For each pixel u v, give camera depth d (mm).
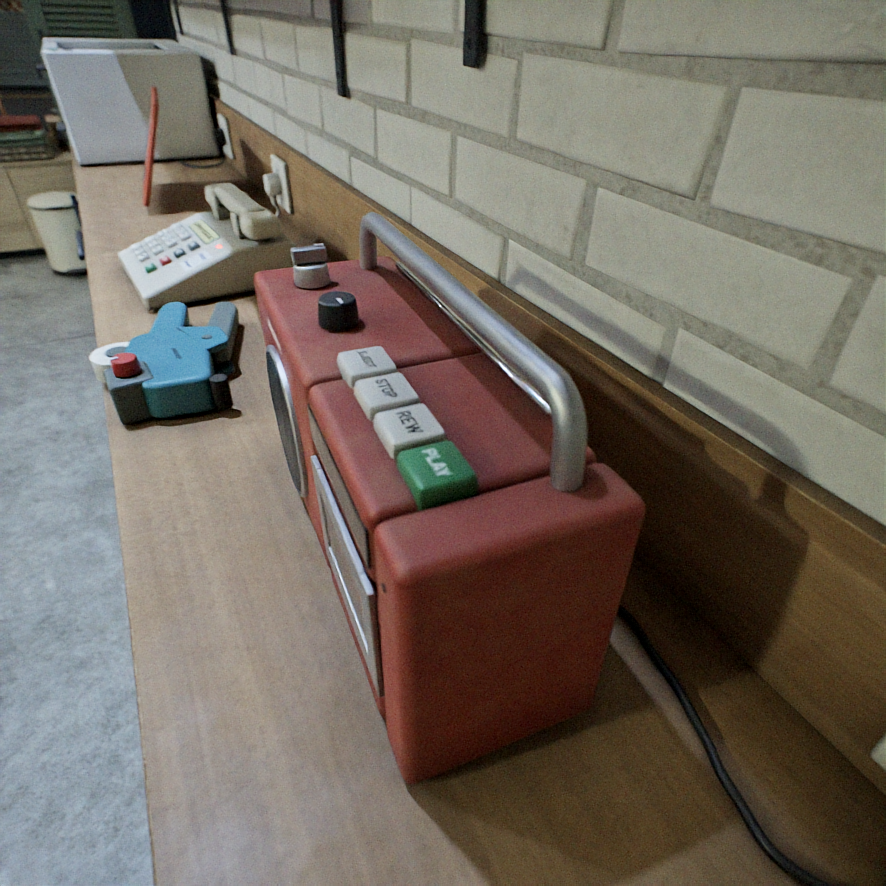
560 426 249
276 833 303
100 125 1417
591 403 455
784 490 326
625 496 259
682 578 415
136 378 572
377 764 330
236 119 1326
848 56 266
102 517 1782
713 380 369
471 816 310
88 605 1525
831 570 314
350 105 775
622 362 430
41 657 1407
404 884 286
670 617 410
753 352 344
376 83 688
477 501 256
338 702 358
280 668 376
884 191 265
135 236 1049
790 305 316
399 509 254
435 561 229
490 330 291
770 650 363
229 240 837
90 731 1268
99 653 1415
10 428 2142
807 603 332
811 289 305
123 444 563
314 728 345
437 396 324
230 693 362
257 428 586
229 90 1388
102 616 1499
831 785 326
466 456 281
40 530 1737
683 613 413
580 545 253
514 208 511
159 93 1434
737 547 365
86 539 1709
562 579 262
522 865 293
